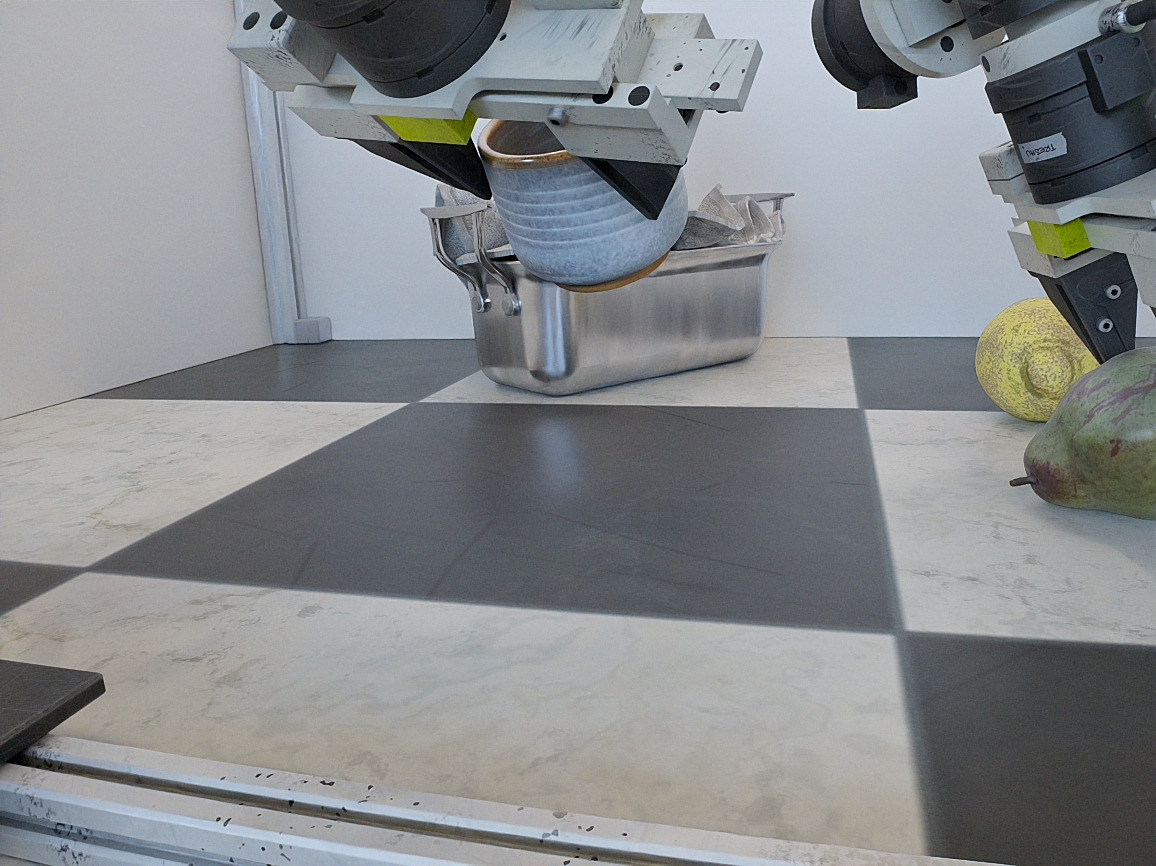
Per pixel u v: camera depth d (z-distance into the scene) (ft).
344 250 3.194
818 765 0.700
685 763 0.712
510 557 1.155
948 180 2.640
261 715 0.806
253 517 1.354
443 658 0.899
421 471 1.559
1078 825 0.614
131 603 1.059
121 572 1.156
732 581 1.052
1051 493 1.207
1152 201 0.896
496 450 1.674
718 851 0.518
